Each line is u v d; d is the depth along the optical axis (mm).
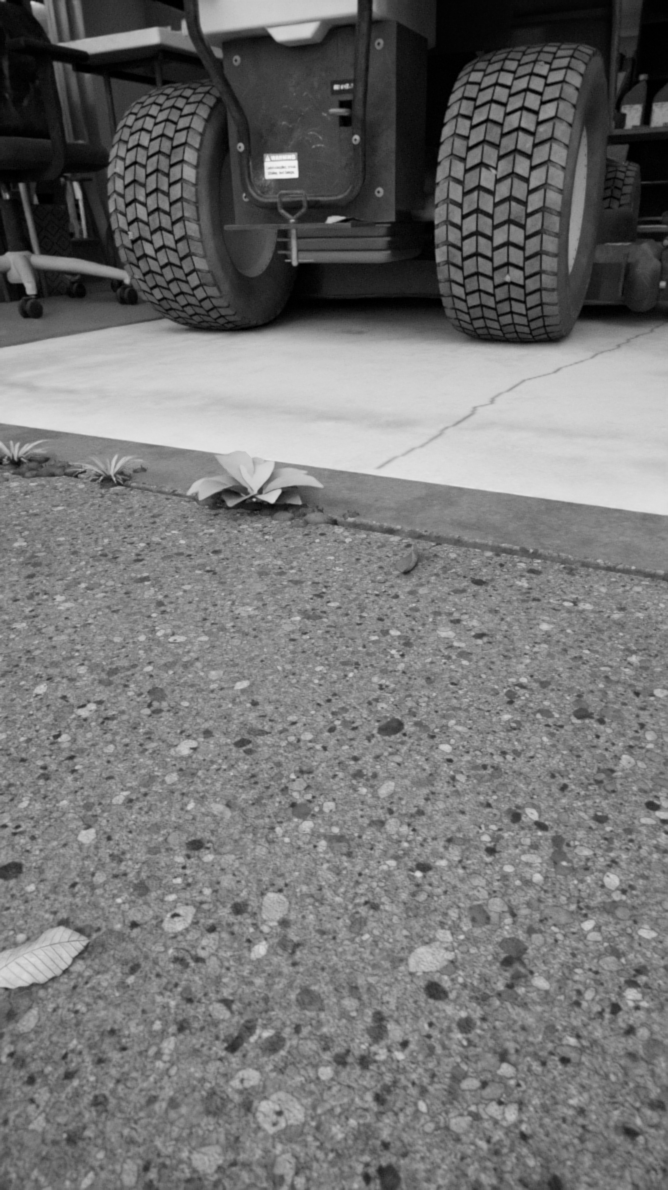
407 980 268
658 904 295
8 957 273
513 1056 243
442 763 374
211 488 658
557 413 1015
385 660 462
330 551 614
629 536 628
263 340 1680
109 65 2462
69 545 637
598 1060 242
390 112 1317
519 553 611
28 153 2005
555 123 1234
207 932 288
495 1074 238
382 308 2204
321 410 1061
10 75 1995
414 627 498
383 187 1373
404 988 266
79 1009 261
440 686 435
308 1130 225
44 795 359
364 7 1165
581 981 267
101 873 315
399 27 1271
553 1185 211
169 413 1064
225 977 271
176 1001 263
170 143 1506
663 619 500
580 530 642
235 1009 260
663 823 334
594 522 658
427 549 613
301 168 1418
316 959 277
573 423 965
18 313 2231
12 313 2235
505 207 1281
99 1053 247
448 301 1453
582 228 1583
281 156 1423
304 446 896
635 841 325
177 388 1221
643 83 3432
